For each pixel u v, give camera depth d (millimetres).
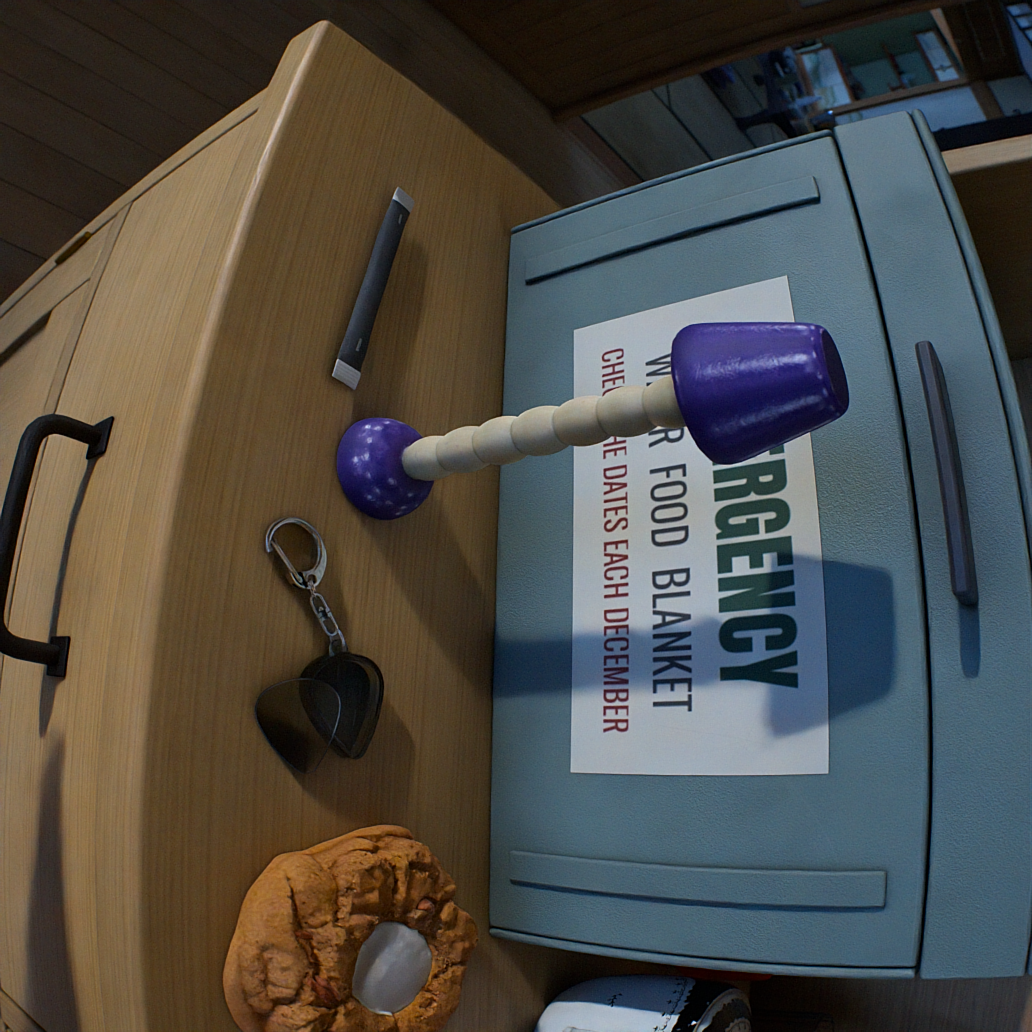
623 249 356
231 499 245
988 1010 403
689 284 334
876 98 7330
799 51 8679
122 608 222
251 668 239
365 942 226
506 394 374
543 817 301
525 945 316
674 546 304
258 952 201
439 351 344
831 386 204
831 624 262
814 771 250
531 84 2408
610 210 371
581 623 317
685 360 215
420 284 340
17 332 465
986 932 198
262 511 254
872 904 220
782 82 4841
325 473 280
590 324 358
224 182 324
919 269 276
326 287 293
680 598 297
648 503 316
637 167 3079
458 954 253
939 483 232
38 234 1040
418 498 295
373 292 305
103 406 314
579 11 2074
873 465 269
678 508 308
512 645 333
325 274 294
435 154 364
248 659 239
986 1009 404
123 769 199
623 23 2116
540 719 315
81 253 430
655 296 342
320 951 211
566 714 309
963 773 222
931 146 284
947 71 7559
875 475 268
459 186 377
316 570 264
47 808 251
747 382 208
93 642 257
